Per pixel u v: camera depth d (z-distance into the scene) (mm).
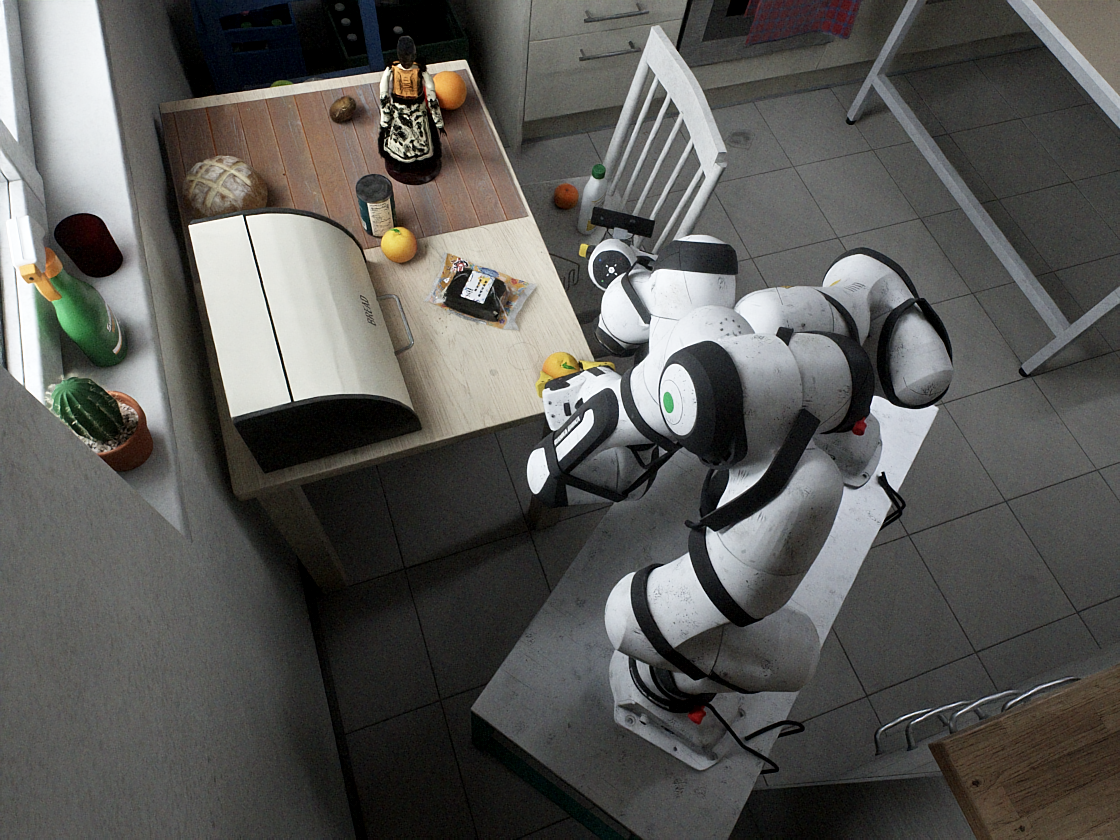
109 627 645
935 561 2099
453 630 1883
